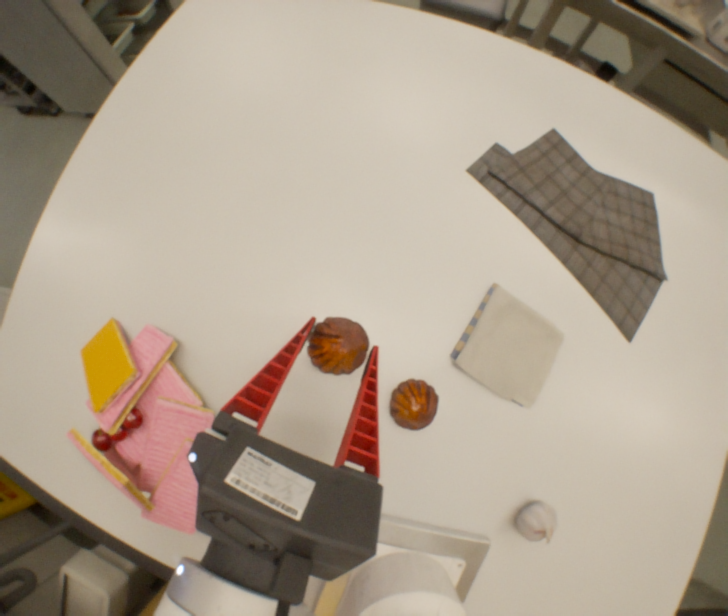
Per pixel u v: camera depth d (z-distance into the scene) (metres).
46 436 0.328
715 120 0.585
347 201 0.371
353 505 0.104
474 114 0.392
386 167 0.378
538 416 0.341
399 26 0.417
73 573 0.589
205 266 0.360
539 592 0.310
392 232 0.366
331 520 0.095
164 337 0.316
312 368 0.346
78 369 0.342
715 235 0.379
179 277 0.358
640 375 0.347
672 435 0.336
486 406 0.342
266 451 0.108
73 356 0.344
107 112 0.394
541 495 0.328
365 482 0.114
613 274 0.363
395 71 0.401
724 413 0.339
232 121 0.387
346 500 0.104
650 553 0.313
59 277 0.357
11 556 0.571
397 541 0.305
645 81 0.611
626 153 0.393
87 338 0.347
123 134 0.387
